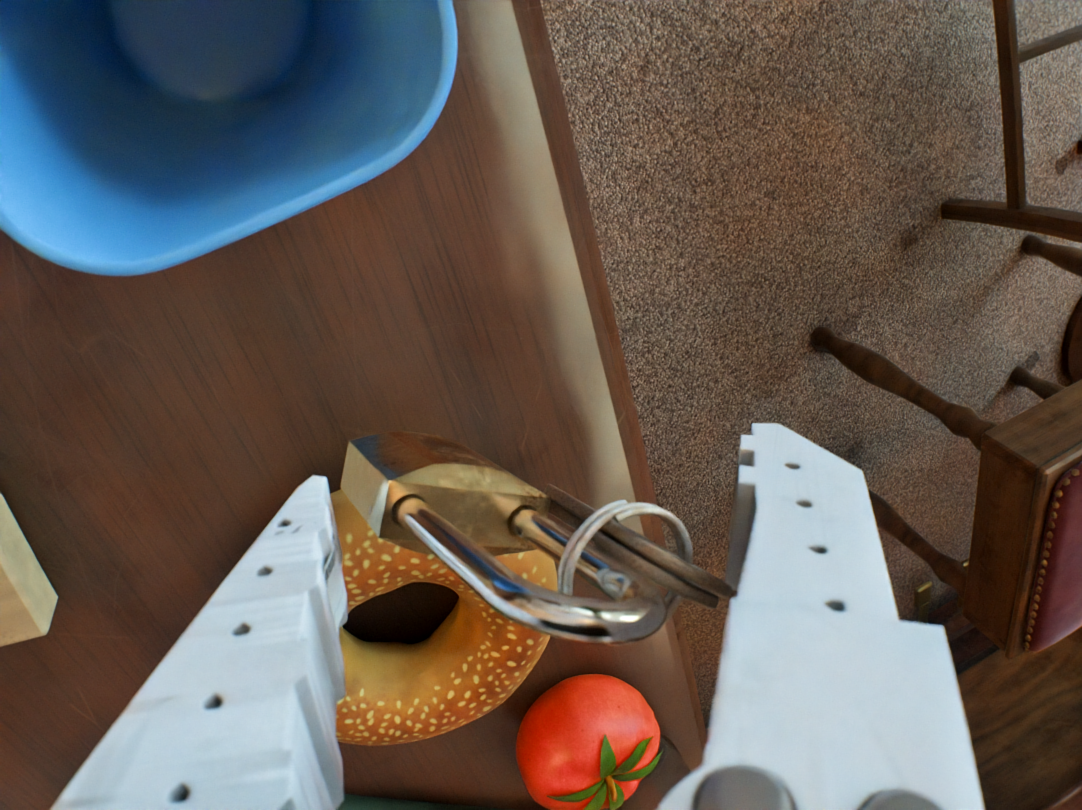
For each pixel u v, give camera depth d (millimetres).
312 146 114
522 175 205
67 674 225
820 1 988
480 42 186
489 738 305
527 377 235
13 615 191
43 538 203
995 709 1435
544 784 270
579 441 252
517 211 210
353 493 114
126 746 60
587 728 269
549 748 270
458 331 220
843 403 1348
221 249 187
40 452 192
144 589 221
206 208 104
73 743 237
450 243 207
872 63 1058
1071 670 1450
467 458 112
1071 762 1297
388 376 218
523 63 192
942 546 1676
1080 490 830
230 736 61
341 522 205
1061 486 835
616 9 904
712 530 1375
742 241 1119
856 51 1041
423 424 229
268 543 89
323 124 122
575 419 248
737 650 55
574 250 221
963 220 1186
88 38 137
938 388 1424
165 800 55
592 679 290
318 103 135
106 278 180
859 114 1090
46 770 238
